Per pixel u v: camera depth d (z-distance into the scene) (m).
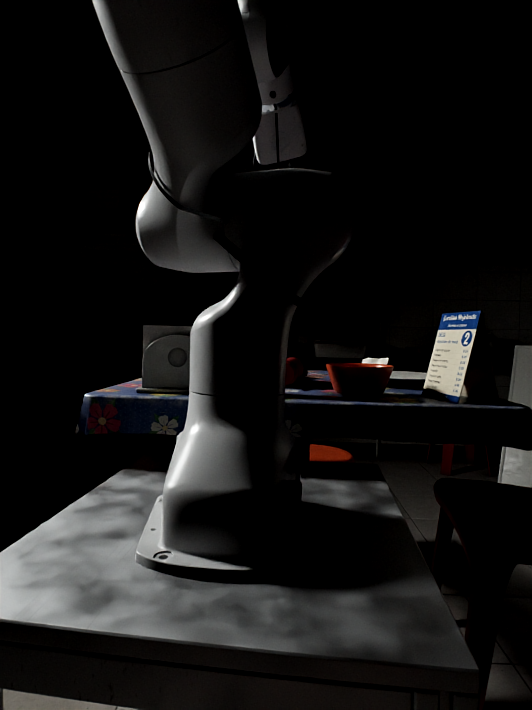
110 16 0.321
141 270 3.326
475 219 3.209
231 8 0.337
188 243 0.488
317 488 0.610
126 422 0.699
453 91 3.205
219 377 0.471
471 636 0.893
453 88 3.205
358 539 0.455
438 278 3.221
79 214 3.364
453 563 1.707
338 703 0.285
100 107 3.345
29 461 2.921
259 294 0.464
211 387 0.475
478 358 0.740
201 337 0.483
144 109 0.376
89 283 3.349
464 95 3.201
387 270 3.239
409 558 0.417
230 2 0.335
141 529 0.466
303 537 0.448
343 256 3.255
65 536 0.444
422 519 2.131
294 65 3.263
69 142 3.361
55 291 3.373
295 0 2.843
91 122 3.350
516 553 0.878
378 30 3.107
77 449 3.265
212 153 0.394
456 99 3.205
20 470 2.724
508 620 1.354
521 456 1.981
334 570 0.393
